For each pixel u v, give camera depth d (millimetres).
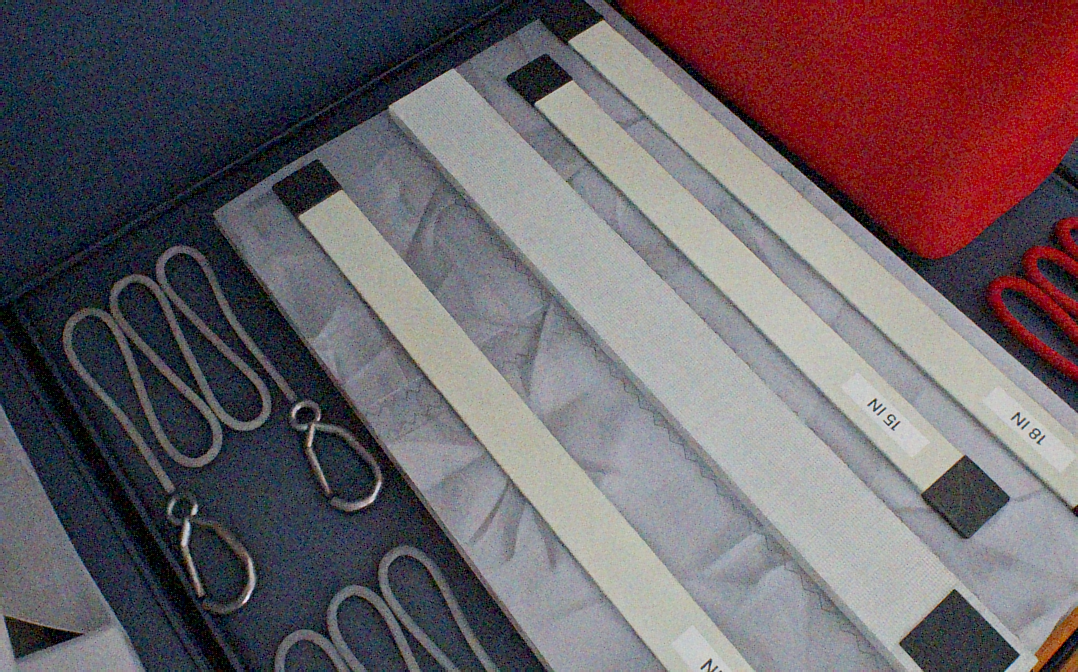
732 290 519
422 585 477
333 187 553
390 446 482
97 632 403
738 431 472
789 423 474
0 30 432
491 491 469
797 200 548
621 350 494
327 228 540
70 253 557
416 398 494
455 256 537
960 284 562
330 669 460
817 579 442
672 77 601
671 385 484
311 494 502
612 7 672
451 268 533
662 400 480
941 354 499
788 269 531
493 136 564
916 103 506
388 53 616
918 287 525
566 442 482
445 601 473
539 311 519
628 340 497
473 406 486
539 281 528
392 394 495
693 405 479
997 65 462
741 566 451
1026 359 538
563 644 434
